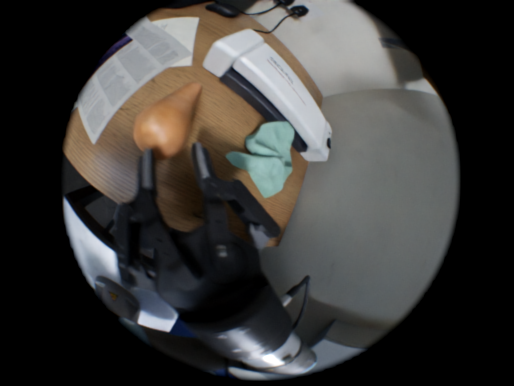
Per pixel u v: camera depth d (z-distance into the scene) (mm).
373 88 240
